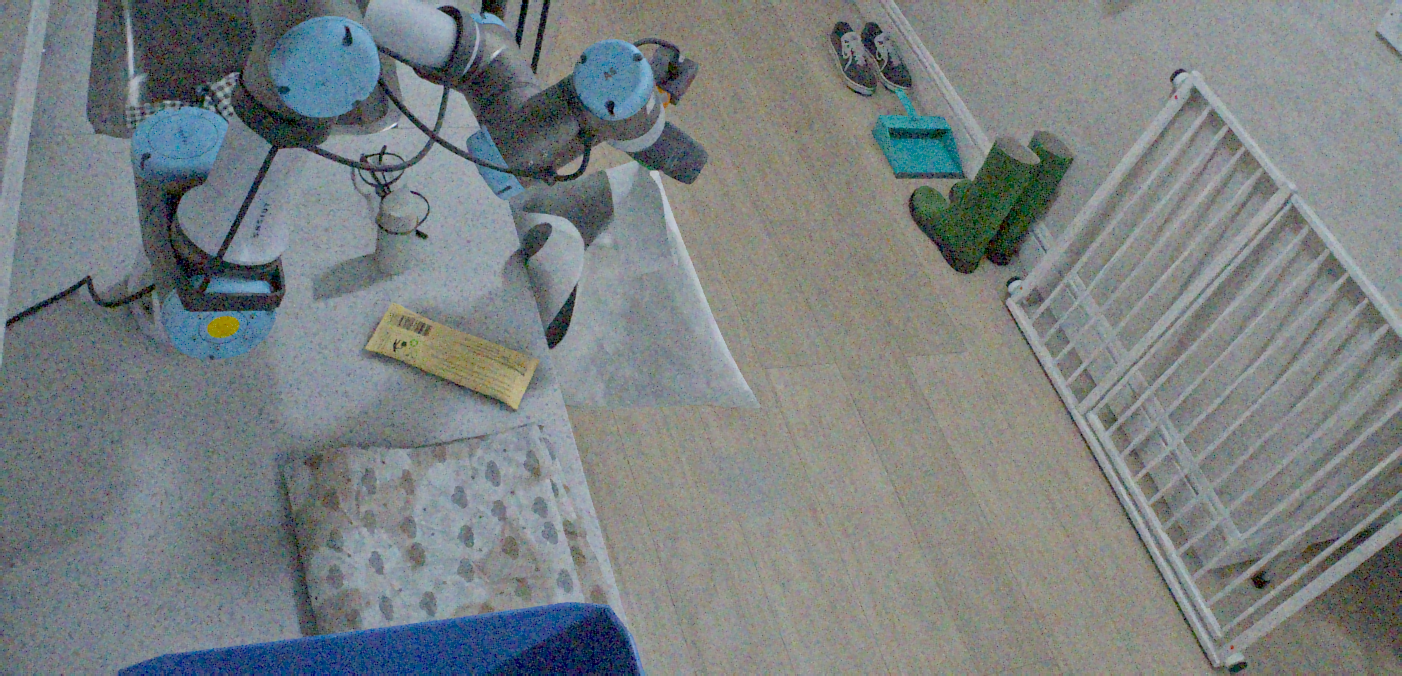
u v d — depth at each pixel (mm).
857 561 2202
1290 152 2171
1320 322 2132
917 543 2269
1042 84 2866
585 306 1377
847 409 2462
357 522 941
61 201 1110
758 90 3176
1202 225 2404
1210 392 2411
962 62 3176
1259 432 2288
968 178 3164
